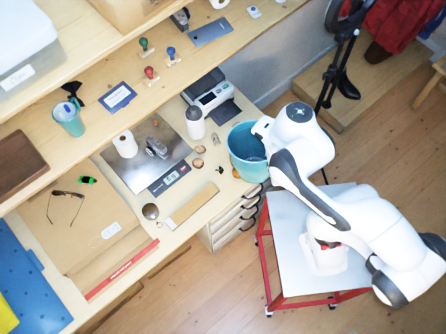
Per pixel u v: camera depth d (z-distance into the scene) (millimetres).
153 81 1394
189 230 1649
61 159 1303
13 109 975
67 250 1557
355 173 2679
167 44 1470
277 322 2338
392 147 2746
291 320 2341
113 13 991
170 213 1677
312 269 1622
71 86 1397
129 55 1454
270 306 2078
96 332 2333
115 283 1574
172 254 2397
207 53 1452
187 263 2473
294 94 2917
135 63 1440
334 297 2386
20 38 903
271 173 1068
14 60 909
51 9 1090
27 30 912
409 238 979
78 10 1087
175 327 2337
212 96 1765
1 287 1565
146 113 1371
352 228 1015
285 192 1756
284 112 1059
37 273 1583
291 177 1027
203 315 2359
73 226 1593
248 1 1541
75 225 1594
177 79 1412
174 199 1700
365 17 2207
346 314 2349
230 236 2272
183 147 1746
